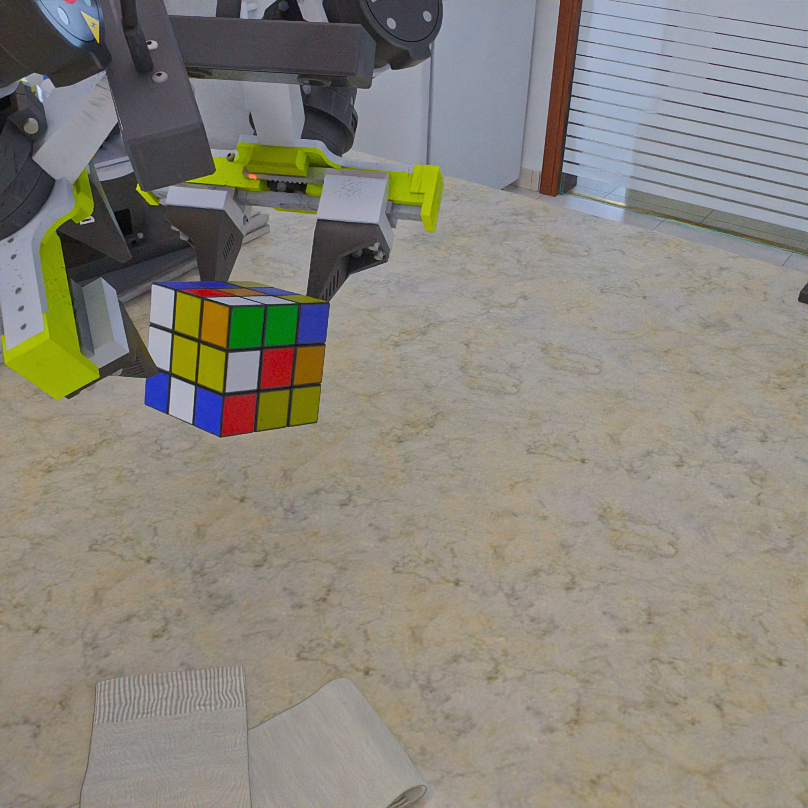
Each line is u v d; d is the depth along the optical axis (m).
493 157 3.102
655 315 0.927
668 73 2.912
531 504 0.693
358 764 0.505
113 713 0.534
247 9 2.767
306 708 0.536
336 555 0.645
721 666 0.576
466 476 0.717
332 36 0.514
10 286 0.411
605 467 0.731
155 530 0.660
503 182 3.219
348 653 0.576
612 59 2.985
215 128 3.194
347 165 0.598
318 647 0.580
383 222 0.584
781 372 0.848
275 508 0.682
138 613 0.598
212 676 0.556
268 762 0.511
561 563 0.644
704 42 2.816
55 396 0.415
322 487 0.703
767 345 0.886
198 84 3.149
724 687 0.563
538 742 0.529
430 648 0.581
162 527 0.663
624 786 0.508
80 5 0.367
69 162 0.425
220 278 0.603
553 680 0.564
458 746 0.525
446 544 0.656
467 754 0.521
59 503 0.681
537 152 3.250
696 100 2.902
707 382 0.832
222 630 0.589
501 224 1.091
